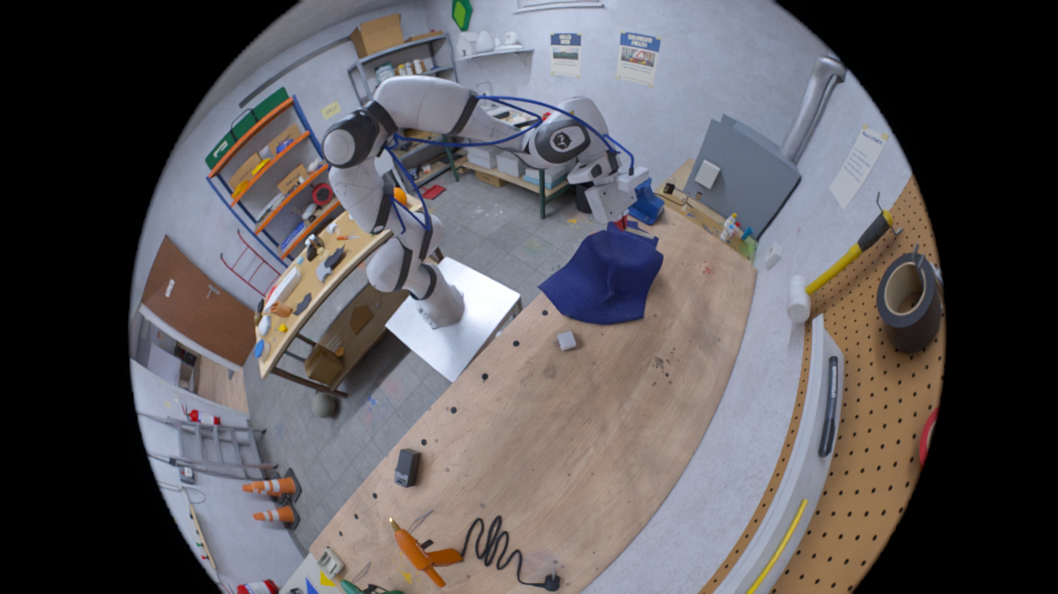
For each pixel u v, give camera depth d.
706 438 0.484
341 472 1.209
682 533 0.301
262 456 1.150
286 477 1.096
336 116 1.248
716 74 0.579
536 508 0.457
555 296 0.680
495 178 2.282
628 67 0.904
